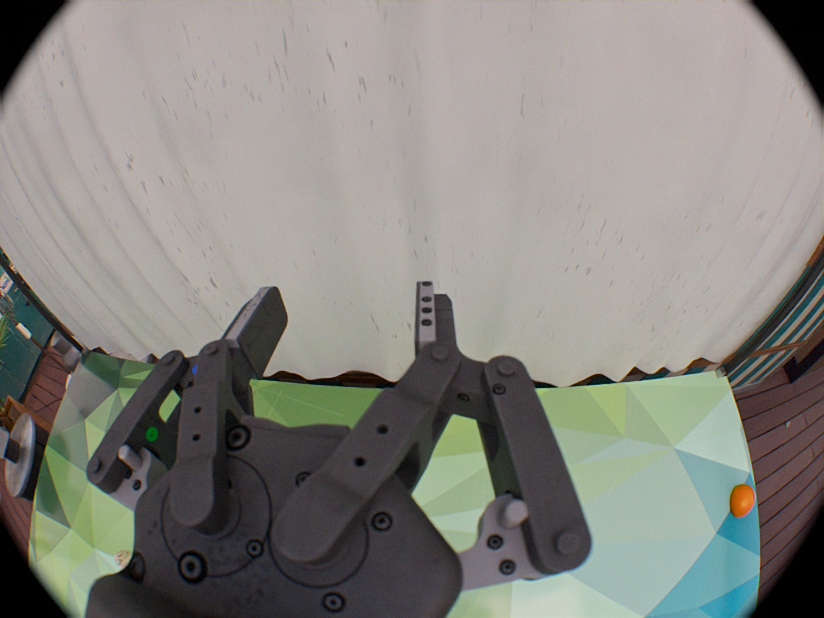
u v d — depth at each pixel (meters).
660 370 0.685
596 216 0.264
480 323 0.422
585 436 0.442
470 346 0.469
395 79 0.189
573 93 0.172
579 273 0.324
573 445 0.436
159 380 0.080
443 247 0.292
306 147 0.239
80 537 0.281
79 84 0.125
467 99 0.193
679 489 0.337
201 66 0.162
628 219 0.250
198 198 0.265
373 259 0.326
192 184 0.251
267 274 0.354
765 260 0.240
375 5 0.144
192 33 0.136
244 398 0.099
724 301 0.329
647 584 0.247
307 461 0.062
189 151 0.222
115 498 0.052
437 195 0.248
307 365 0.525
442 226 0.273
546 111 0.187
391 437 0.061
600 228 0.271
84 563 0.239
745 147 0.151
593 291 0.334
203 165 0.236
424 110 0.194
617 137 0.198
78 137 0.180
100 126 0.170
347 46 0.165
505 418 0.068
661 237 0.246
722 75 0.106
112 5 0.083
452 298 0.357
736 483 0.295
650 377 0.737
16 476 0.390
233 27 0.148
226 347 0.093
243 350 0.101
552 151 0.212
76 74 0.114
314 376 0.557
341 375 0.762
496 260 0.329
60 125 0.151
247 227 0.298
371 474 0.054
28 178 0.190
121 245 0.307
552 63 0.157
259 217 0.293
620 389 0.485
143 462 0.062
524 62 0.168
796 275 0.238
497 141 0.228
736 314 0.337
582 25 0.129
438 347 0.087
